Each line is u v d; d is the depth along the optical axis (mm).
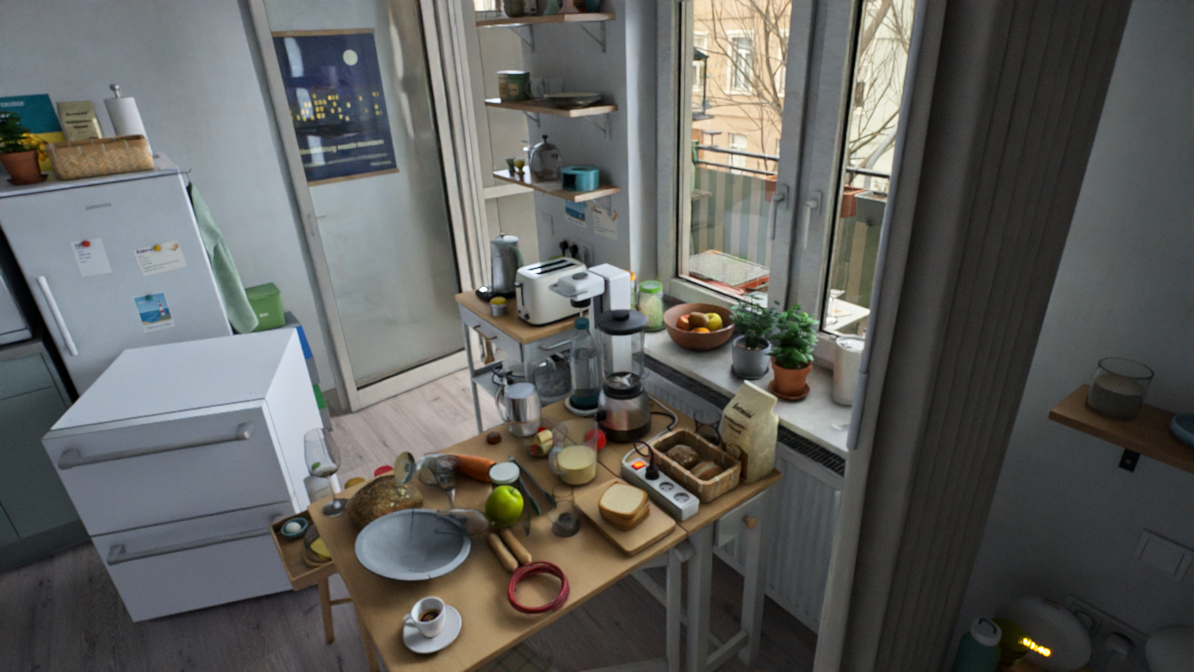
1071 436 1330
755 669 2015
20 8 2403
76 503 1947
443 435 3263
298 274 3316
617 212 2360
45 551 2591
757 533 1783
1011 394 1077
